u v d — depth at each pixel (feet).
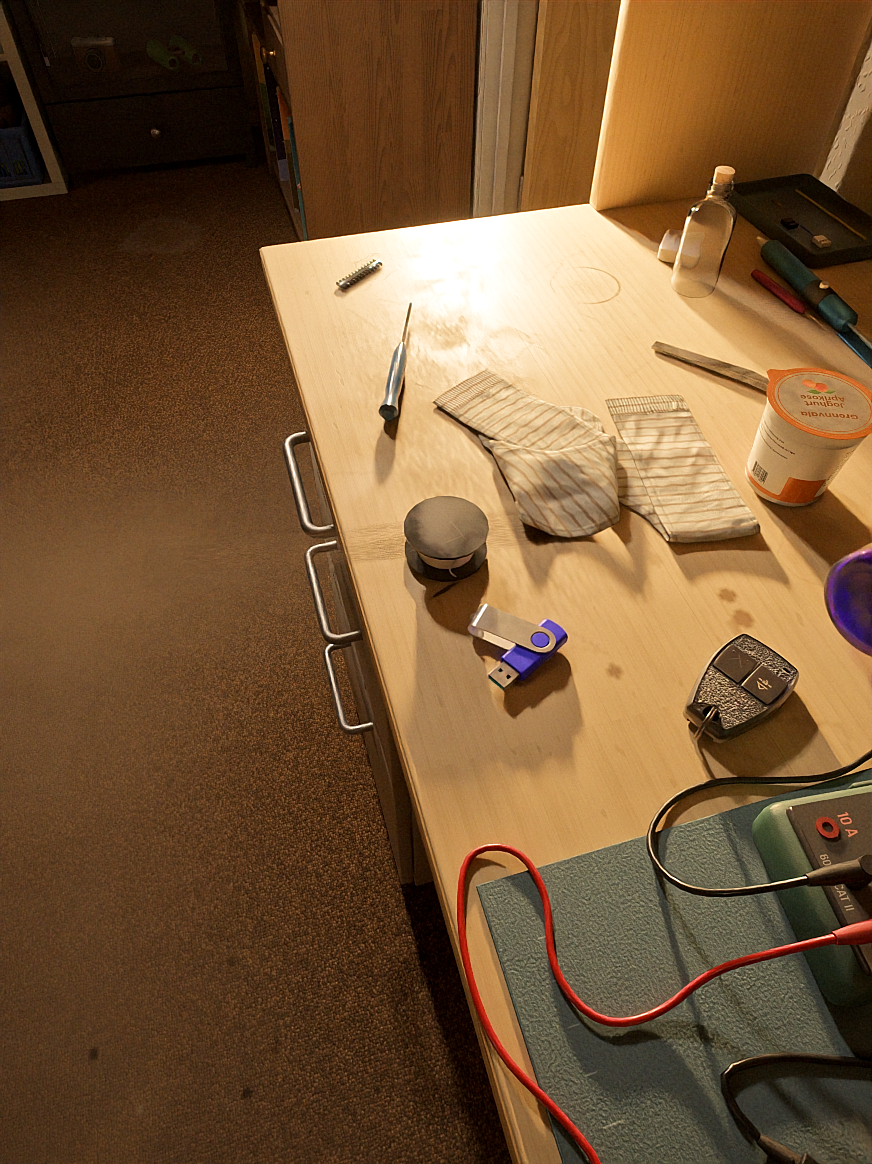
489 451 1.780
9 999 3.267
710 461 1.745
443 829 1.209
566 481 1.663
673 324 2.120
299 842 3.704
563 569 1.552
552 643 1.392
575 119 5.848
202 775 3.922
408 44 5.324
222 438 5.596
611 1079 0.992
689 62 2.268
